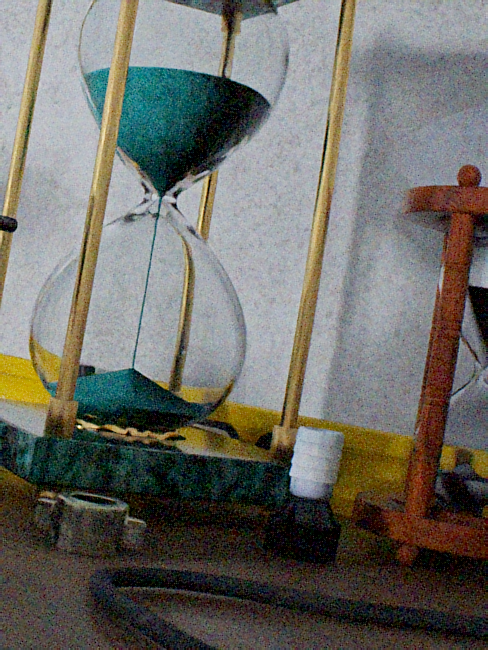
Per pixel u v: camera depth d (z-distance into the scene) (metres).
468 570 0.469
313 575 0.420
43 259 0.883
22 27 0.943
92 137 0.870
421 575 0.445
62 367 0.484
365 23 0.722
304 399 0.708
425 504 0.459
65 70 0.901
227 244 0.769
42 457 0.465
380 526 0.470
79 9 0.901
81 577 0.366
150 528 0.475
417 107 0.687
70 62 0.898
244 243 0.760
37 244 0.890
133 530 0.407
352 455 0.590
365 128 0.711
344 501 0.587
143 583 0.357
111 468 0.475
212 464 0.491
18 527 0.434
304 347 0.521
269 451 0.551
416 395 0.656
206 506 0.559
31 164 0.909
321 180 0.528
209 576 0.363
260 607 0.357
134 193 0.832
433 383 0.465
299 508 0.452
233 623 0.332
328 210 0.526
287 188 0.744
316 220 0.526
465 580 0.445
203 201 0.639
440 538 0.447
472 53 0.666
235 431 0.641
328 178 0.526
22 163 0.602
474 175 0.469
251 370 0.739
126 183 0.839
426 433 0.463
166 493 0.484
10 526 0.433
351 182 0.711
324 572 0.429
